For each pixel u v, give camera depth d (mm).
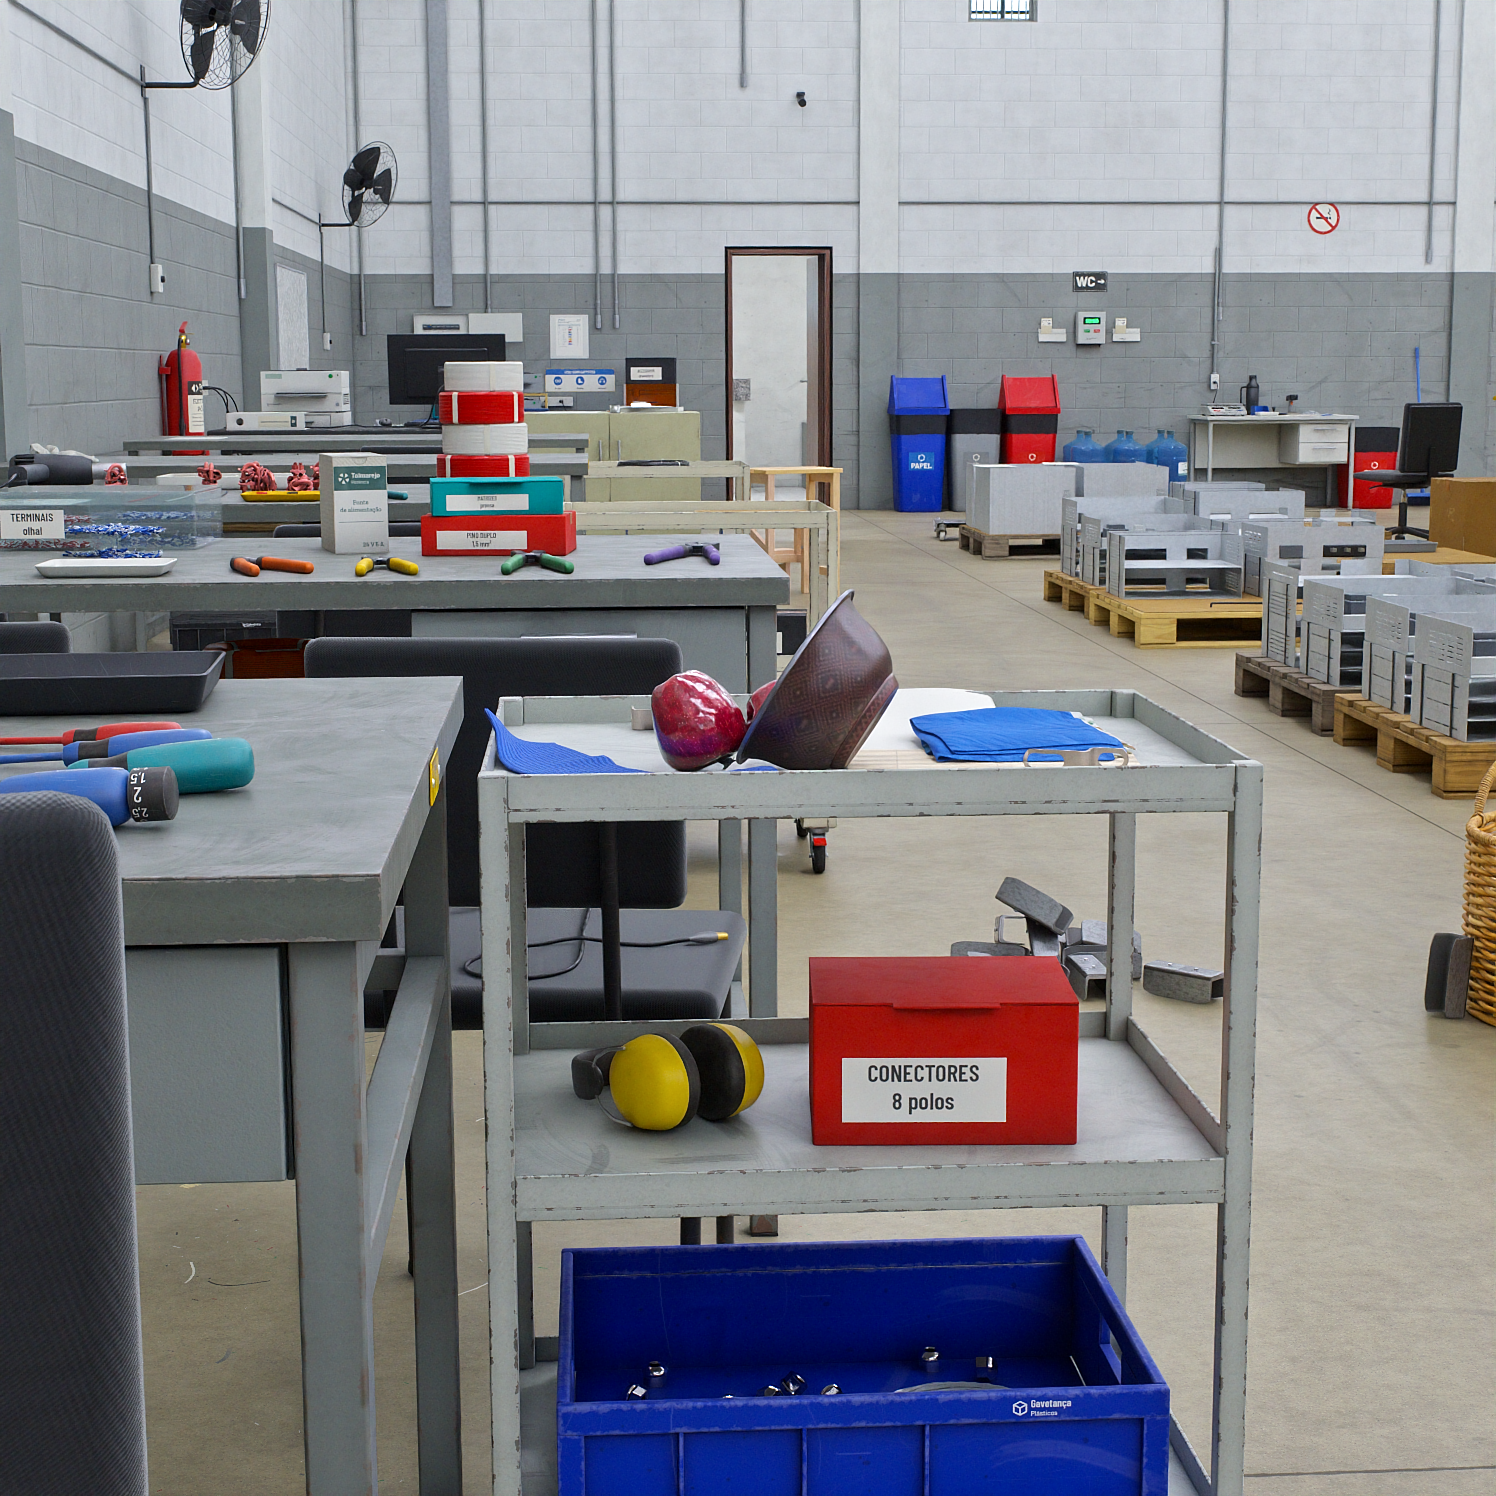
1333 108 19212
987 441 18973
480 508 3319
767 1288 2303
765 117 18933
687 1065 2018
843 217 19089
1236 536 10216
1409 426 14799
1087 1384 2257
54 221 8444
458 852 2433
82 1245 698
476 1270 2994
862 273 19115
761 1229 3105
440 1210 2023
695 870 5392
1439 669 6412
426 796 1555
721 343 19174
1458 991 4124
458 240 18921
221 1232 3130
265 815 1377
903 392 18964
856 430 19347
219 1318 2845
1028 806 1846
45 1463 702
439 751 1691
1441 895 5104
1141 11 19000
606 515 5206
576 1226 3147
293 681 1976
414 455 7403
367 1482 1282
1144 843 5678
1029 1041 1998
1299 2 19070
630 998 2488
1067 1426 1979
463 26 18681
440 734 1705
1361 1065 3860
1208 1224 3145
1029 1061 2001
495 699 2390
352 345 18988
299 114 15701
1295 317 19442
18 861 676
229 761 1440
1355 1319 2828
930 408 18877
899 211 19110
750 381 21771
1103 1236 2364
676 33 18793
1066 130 19101
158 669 1927
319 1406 1273
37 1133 688
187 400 10469
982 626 10516
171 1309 2873
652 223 18999
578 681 2379
